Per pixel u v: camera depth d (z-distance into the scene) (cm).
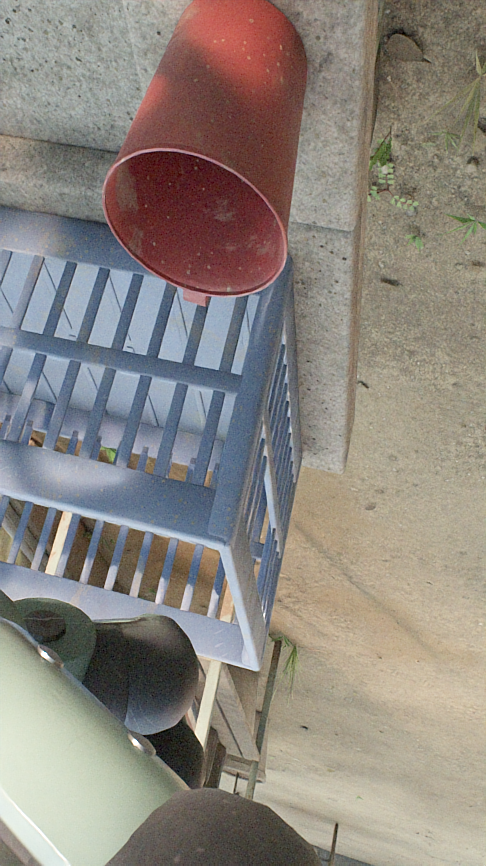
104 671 9.3
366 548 245.7
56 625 9.3
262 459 72.5
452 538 223.6
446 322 150.1
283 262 49.4
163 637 9.7
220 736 308.4
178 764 10.5
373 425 186.4
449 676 327.6
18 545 97.1
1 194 73.4
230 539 60.2
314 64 53.3
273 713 483.5
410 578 255.2
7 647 5.5
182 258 54.8
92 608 92.5
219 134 45.1
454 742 417.1
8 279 83.3
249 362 65.3
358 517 229.5
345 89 54.2
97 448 100.8
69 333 88.7
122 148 47.8
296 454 91.8
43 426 102.8
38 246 72.0
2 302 87.0
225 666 218.3
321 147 58.8
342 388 83.8
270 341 65.9
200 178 56.4
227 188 56.4
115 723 5.4
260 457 68.6
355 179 60.6
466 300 143.9
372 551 246.3
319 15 50.3
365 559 252.2
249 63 47.9
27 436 102.5
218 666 211.5
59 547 228.6
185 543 285.2
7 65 66.7
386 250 138.8
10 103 70.1
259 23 49.4
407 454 192.6
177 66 48.1
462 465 189.9
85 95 67.0
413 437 185.7
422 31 104.4
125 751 5.1
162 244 54.4
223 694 243.2
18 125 72.0
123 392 96.3
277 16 50.3
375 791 616.9
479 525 212.8
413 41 105.9
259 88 47.6
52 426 65.2
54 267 79.2
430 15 102.3
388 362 165.0
